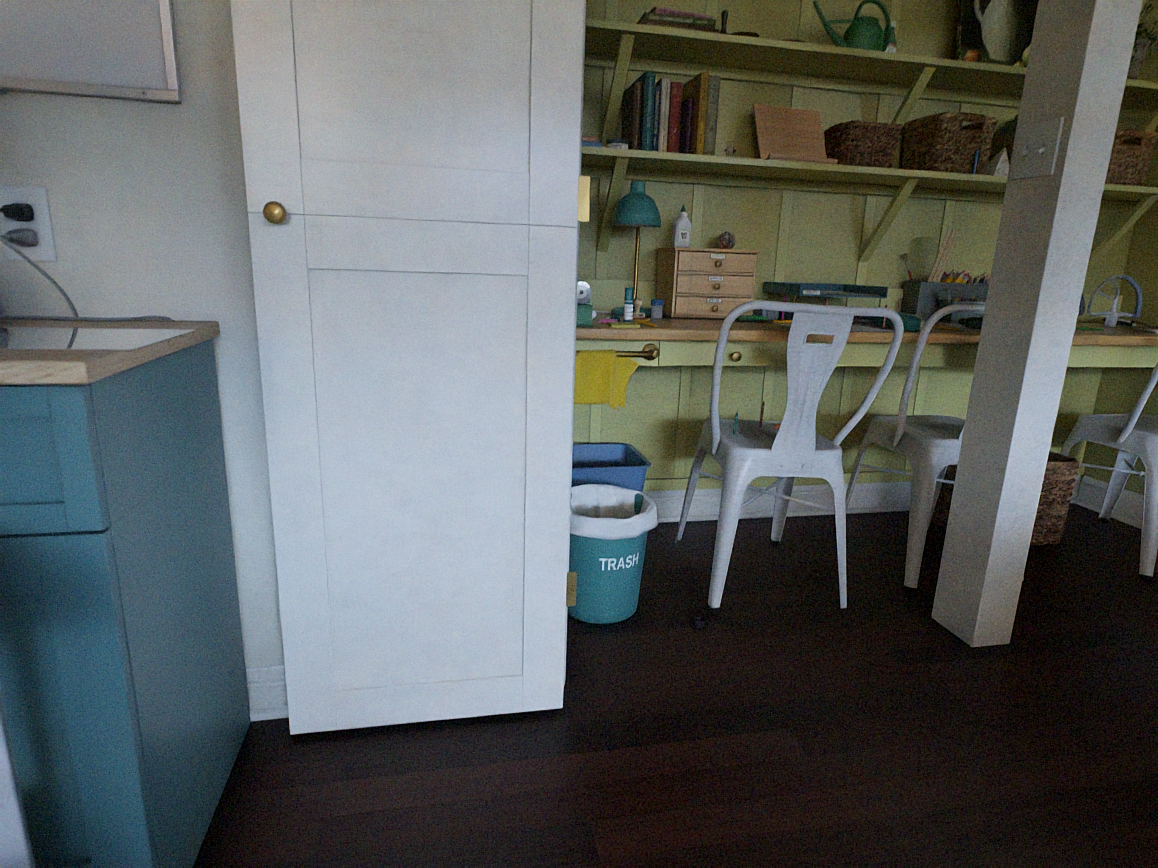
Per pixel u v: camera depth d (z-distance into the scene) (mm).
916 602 1972
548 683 1408
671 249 2110
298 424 1183
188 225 1161
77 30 1056
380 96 1091
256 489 1292
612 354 1780
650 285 2293
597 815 1173
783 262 2384
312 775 1240
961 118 2163
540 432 1273
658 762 1303
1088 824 1192
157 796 924
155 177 1134
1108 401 2766
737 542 2354
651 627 1785
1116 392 2733
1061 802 1240
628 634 1748
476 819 1156
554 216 1183
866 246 2397
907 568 2040
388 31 1071
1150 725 1464
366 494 1244
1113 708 1517
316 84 1070
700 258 2099
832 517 2624
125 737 856
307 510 1222
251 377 1242
